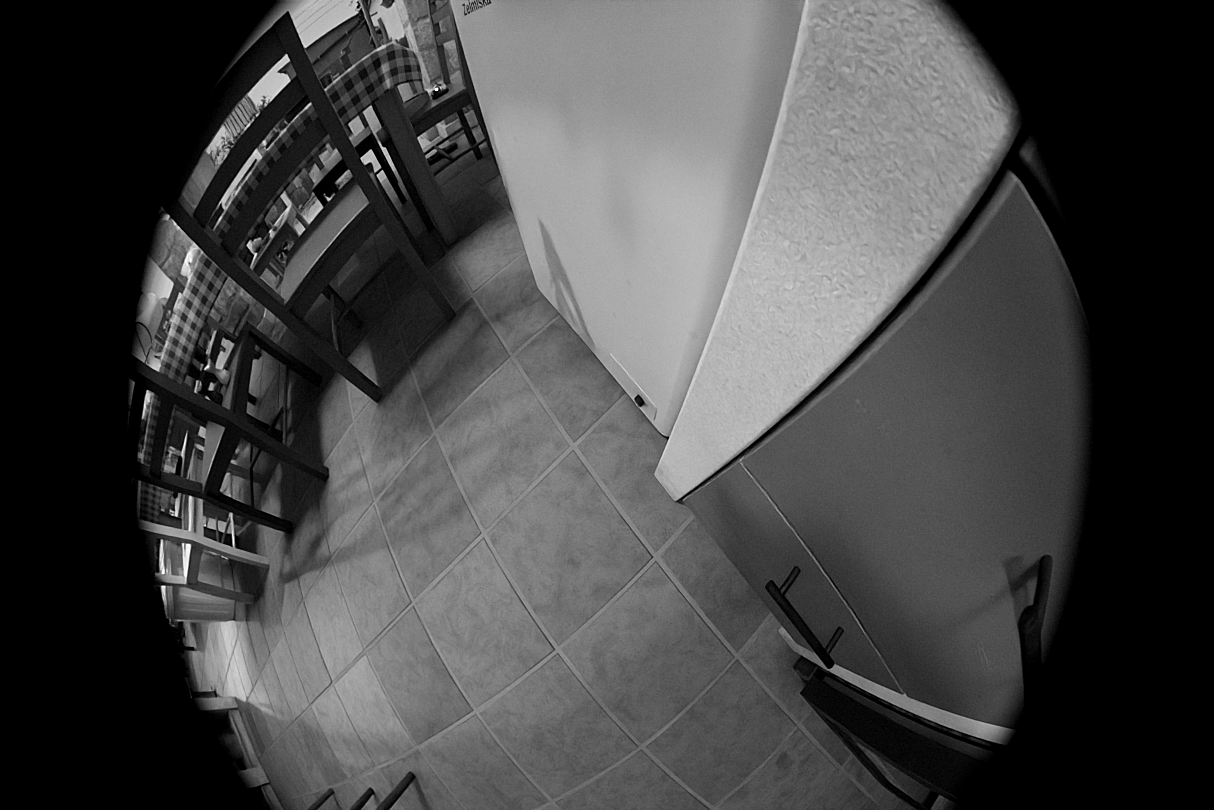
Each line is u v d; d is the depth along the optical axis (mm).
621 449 709
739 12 73
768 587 267
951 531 76
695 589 596
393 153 702
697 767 440
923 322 64
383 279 1001
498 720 501
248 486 718
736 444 264
